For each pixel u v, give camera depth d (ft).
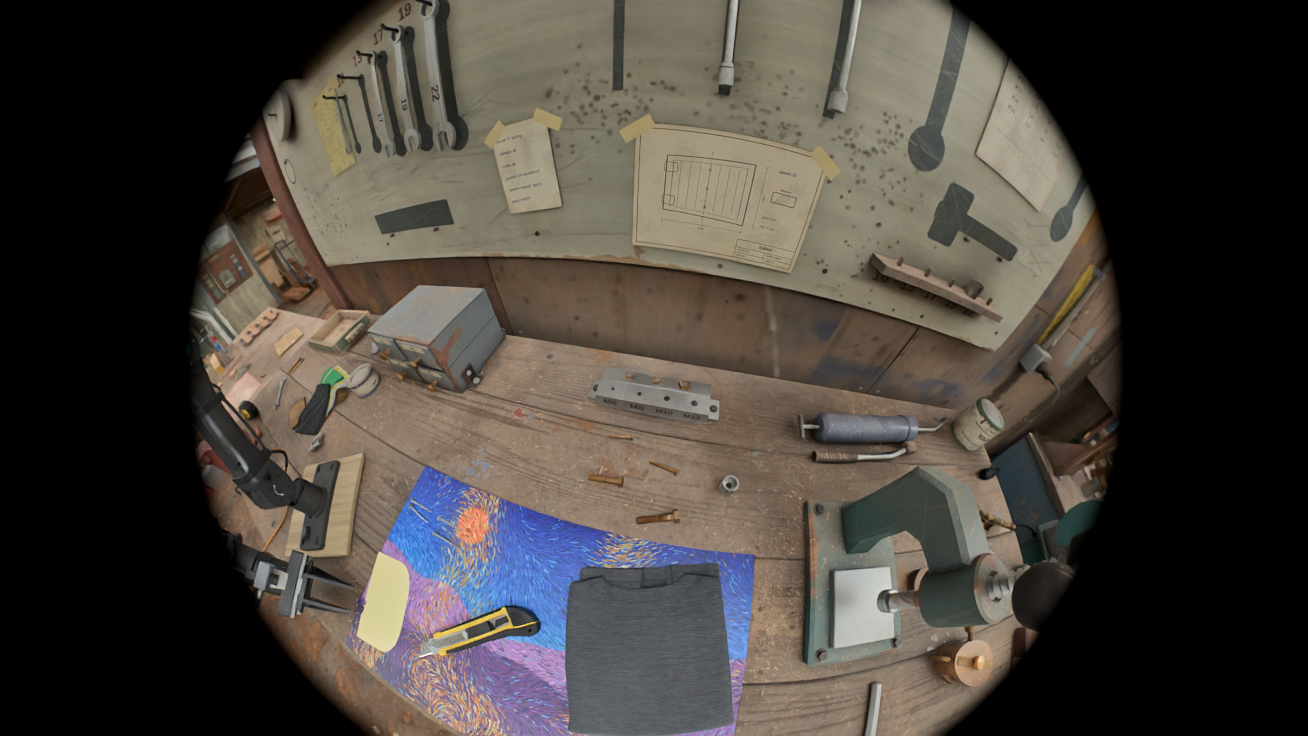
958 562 0.409
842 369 1.807
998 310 1.002
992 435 1.160
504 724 0.452
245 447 0.428
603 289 1.726
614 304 1.801
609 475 1.332
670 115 0.886
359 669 1.182
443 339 1.372
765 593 0.934
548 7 0.532
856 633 0.674
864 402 1.716
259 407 1.158
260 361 1.795
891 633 0.632
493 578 0.904
